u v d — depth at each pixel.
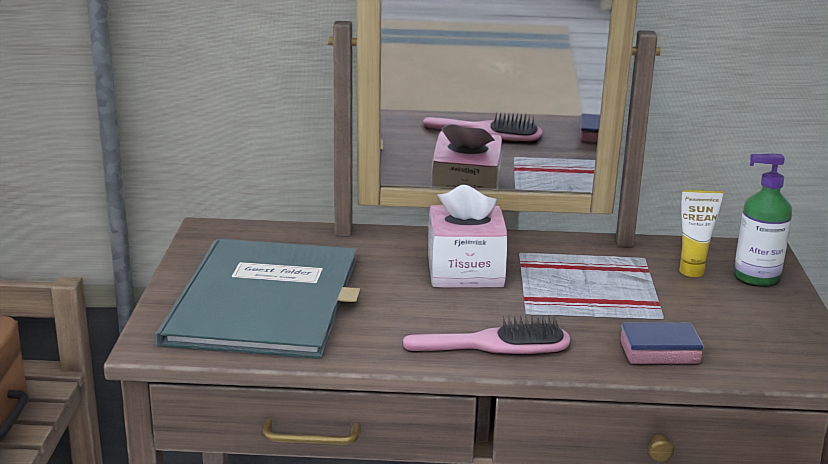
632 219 1.890
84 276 2.122
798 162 1.966
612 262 1.858
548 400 1.544
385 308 1.705
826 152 1.960
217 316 1.630
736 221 2.009
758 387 1.528
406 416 1.562
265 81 1.940
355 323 1.662
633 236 1.903
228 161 2.009
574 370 1.557
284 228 1.953
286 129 1.975
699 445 1.560
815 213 2.009
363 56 1.796
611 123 1.830
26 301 2.028
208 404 1.569
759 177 1.977
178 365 1.548
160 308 1.691
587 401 1.544
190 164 2.021
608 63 1.783
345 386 1.543
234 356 1.572
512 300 1.736
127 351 1.578
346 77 1.812
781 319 1.699
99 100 1.922
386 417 1.564
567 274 1.816
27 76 1.961
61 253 2.102
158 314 1.674
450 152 1.877
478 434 1.637
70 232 2.083
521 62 1.797
